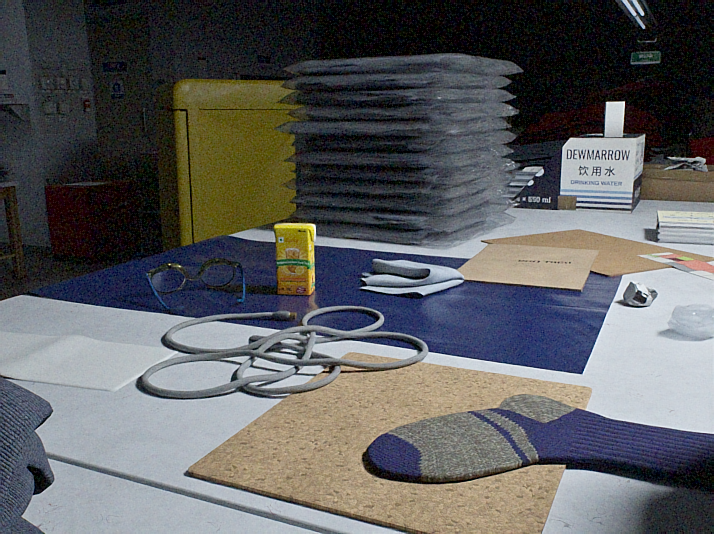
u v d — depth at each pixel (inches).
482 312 37.56
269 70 347.60
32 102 212.20
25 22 206.84
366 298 40.63
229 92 124.68
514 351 31.59
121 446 23.32
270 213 133.40
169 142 130.69
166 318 37.47
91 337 34.53
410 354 31.51
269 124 129.16
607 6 493.08
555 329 34.57
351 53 582.27
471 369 29.26
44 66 213.51
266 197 132.48
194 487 20.73
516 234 59.94
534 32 517.44
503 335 33.79
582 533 18.24
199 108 123.30
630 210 69.82
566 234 58.91
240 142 127.82
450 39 544.88
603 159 69.94
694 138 133.08
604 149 69.71
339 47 585.71
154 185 302.39
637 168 71.90
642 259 49.17
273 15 346.83
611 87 403.85
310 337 32.08
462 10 536.34
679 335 33.51
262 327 35.65
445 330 34.67
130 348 32.83
